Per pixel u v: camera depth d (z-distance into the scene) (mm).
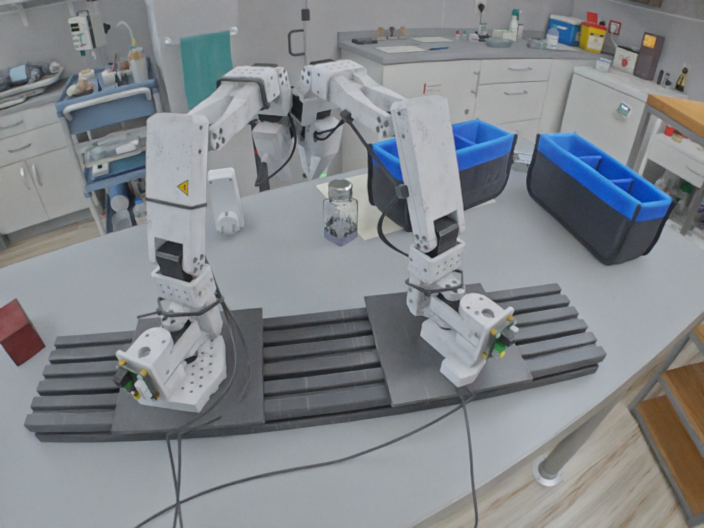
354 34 1877
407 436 392
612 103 1898
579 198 674
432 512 359
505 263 648
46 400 392
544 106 2186
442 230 394
